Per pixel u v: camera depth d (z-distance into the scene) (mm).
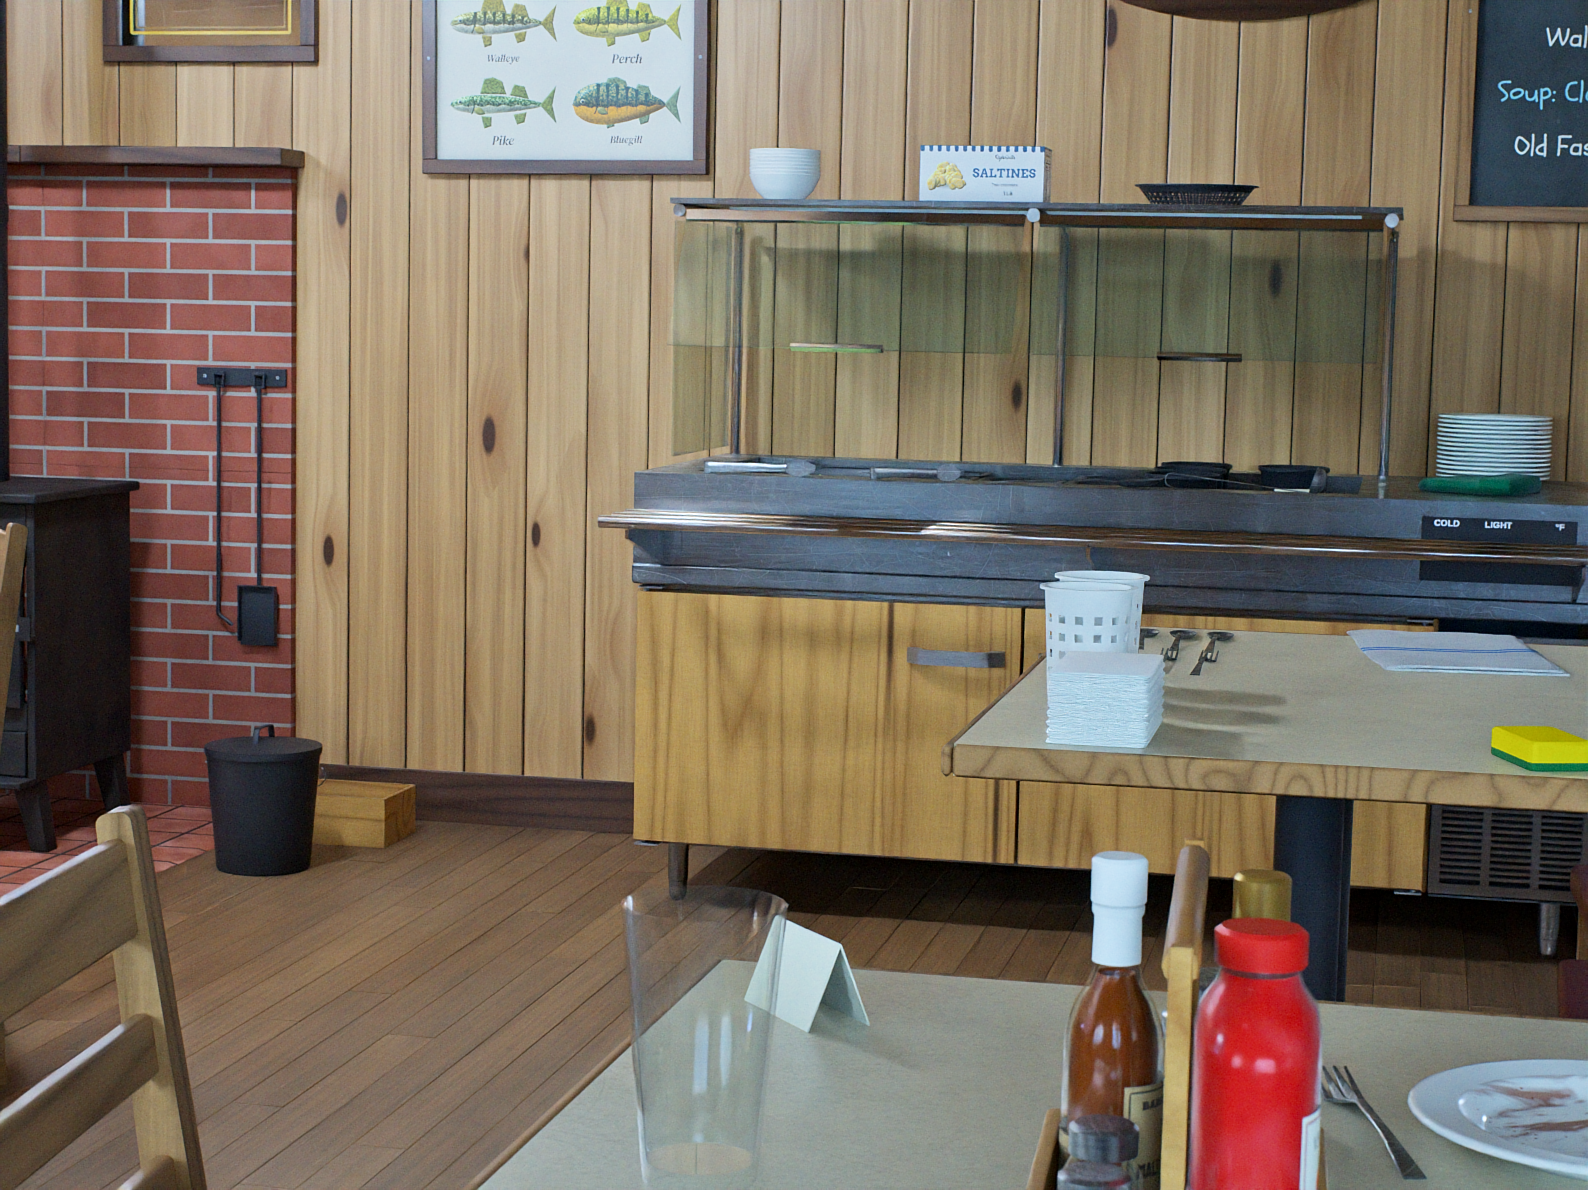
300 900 5646
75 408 6577
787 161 5744
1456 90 5864
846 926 5516
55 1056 4466
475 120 6315
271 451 6482
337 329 6452
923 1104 1635
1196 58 5973
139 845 1945
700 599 5526
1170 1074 1176
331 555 6510
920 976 1945
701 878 5939
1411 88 5883
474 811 6489
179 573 6562
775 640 5502
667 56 6205
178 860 5992
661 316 6283
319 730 6560
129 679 6422
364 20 6364
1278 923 1229
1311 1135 1200
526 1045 4592
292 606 6519
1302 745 3013
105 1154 3969
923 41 6094
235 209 6442
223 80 6451
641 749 5584
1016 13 6046
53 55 6536
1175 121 5995
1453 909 5792
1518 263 5871
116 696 6360
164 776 6622
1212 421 6042
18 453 6620
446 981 5008
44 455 6607
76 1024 4663
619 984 5013
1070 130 6045
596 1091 1647
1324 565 5255
